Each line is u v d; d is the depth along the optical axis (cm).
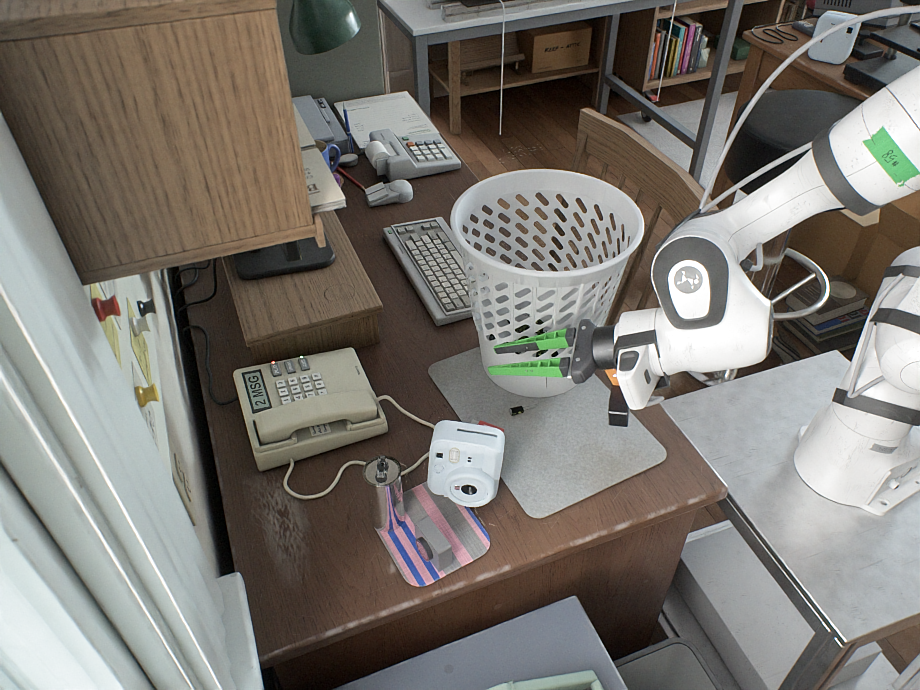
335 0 149.0
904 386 94.3
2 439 42.8
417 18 229.0
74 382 45.7
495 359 121.3
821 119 182.8
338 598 98.4
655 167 152.8
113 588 54.7
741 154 186.4
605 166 169.3
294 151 55.1
